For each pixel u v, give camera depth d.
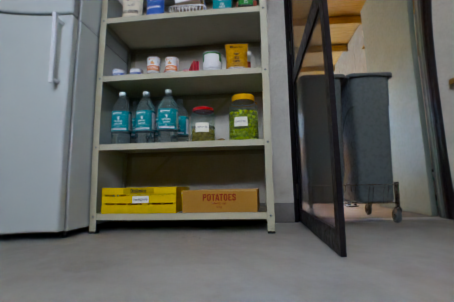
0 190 1.262
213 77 1.598
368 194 1.608
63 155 1.273
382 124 1.644
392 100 2.290
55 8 1.375
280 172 1.781
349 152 1.771
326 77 0.955
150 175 1.846
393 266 0.756
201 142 1.444
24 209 1.239
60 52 1.338
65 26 1.356
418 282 0.640
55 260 0.893
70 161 1.322
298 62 1.580
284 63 1.882
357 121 1.667
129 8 1.688
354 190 1.703
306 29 1.297
